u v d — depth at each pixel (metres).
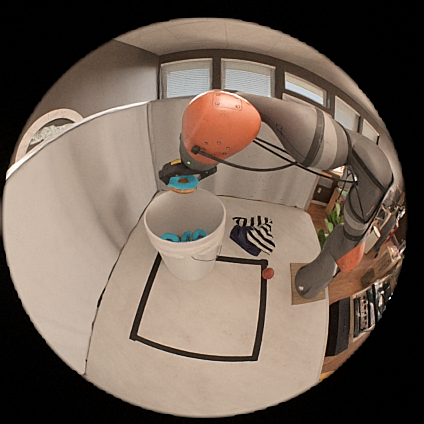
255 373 0.307
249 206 1.146
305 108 0.145
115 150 0.632
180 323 0.556
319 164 0.193
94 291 0.549
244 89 1.559
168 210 0.720
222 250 0.867
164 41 0.558
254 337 0.484
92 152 0.471
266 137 0.833
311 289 0.549
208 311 0.608
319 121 0.135
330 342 0.517
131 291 0.654
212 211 0.699
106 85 0.660
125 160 0.759
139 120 0.755
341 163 0.165
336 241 0.416
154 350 0.422
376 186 0.117
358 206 0.219
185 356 0.417
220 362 0.390
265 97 0.197
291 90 1.330
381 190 0.103
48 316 0.152
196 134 0.201
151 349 0.424
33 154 0.135
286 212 1.104
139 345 0.428
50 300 0.212
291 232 0.954
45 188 0.248
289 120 0.177
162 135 0.953
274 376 0.258
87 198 0.514
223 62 1.197
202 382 0.289
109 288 0.641
